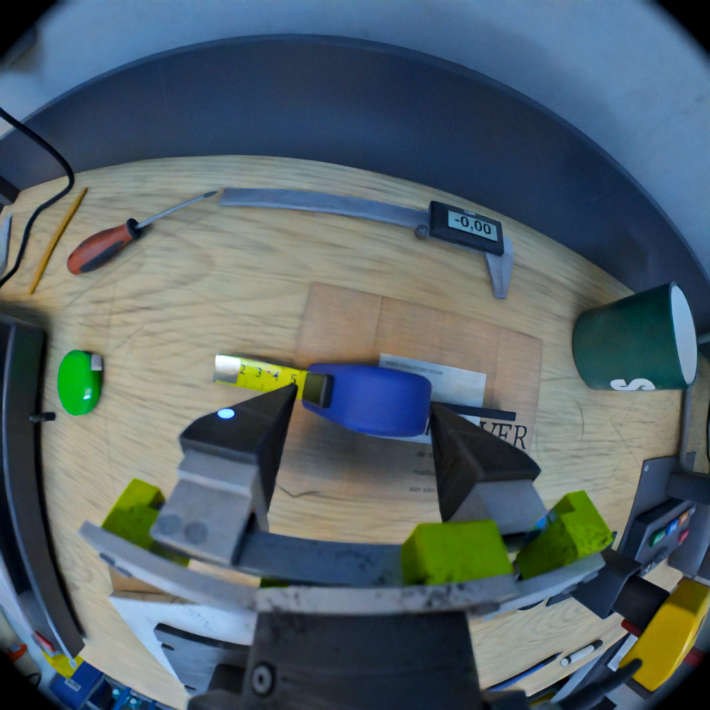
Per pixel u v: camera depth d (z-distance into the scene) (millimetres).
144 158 151
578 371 175
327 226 165
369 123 128
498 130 108
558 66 63
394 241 169
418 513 150
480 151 130
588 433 173
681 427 205
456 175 158
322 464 143
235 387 146
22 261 125
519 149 116
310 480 141
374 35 81
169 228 151
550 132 94
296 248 160
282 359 152
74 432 124
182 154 156
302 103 116
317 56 82
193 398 142
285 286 157
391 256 167
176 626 102
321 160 168
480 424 156
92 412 129
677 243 106
